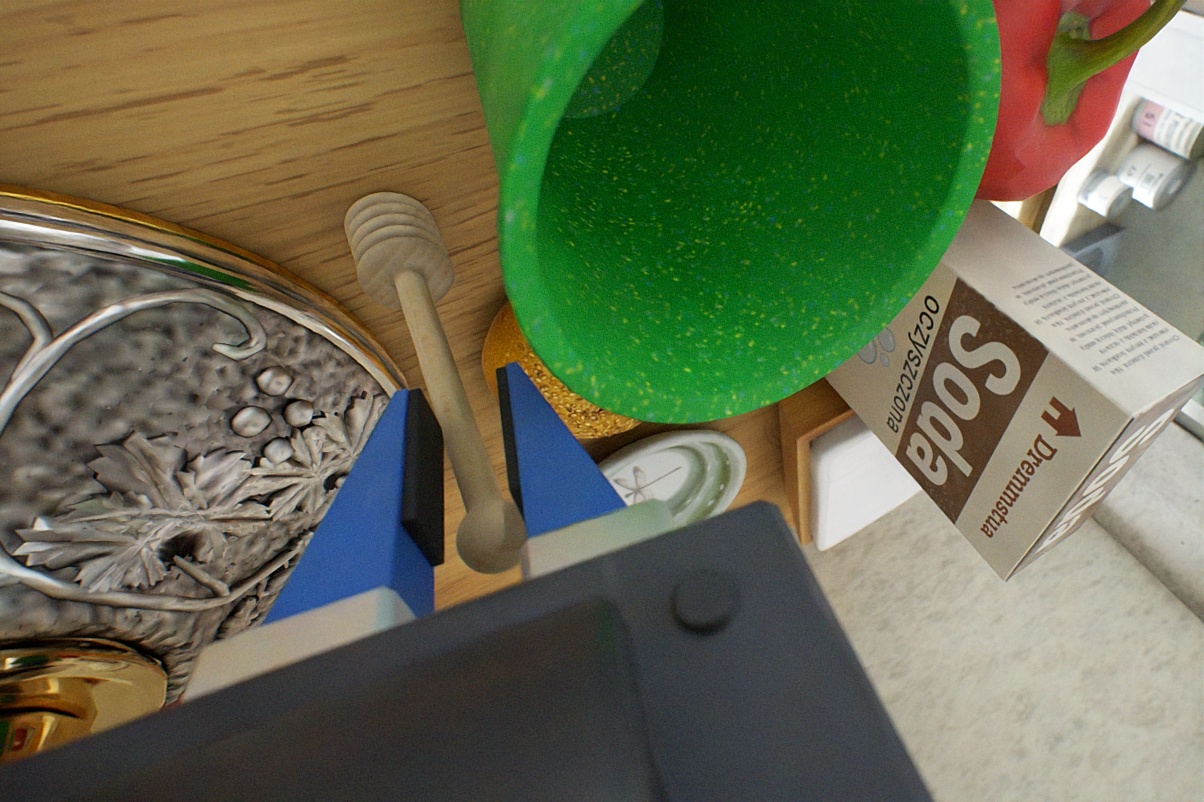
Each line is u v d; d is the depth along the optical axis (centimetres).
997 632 42.1
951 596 43.8
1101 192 182.8
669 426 28.7
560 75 6.2
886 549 46.2
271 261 15.1
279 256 15.3
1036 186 18.7
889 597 43.8
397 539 8.4
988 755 37.4
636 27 15.6
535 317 8.0
